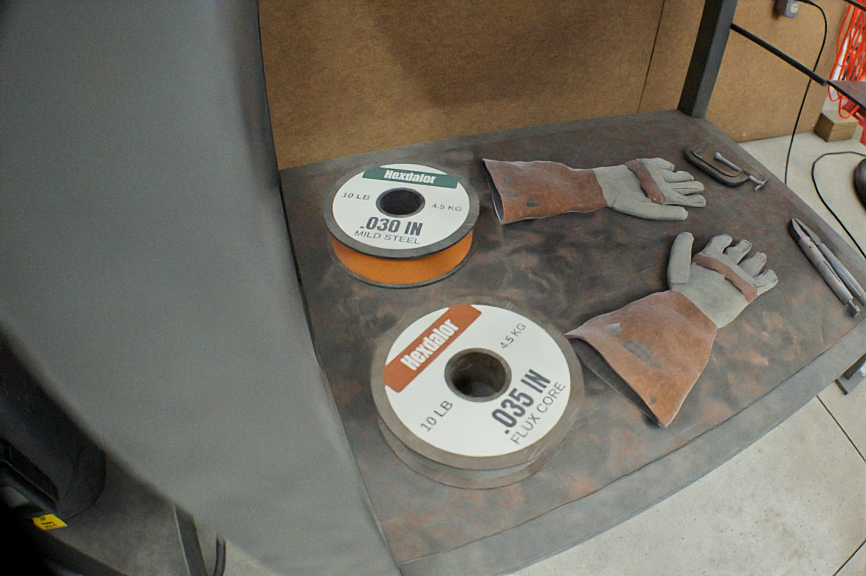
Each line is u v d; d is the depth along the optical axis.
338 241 0.616
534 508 0.428
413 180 0.694
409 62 0.852
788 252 0.742
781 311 0.642
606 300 0.636
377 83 0.852
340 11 0.735
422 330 0.510
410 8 0.784
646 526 0.595
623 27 0.982
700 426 0.504
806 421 0.724
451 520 0.413
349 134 0.895
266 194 0.079
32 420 0.280
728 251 0.698
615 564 0.552
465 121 0.985
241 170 0.053
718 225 0.775
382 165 0.715
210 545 0.498
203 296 0.060
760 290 0.638
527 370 0.485
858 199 1.293
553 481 0.451
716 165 0.914
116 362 0.059
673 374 0.521
